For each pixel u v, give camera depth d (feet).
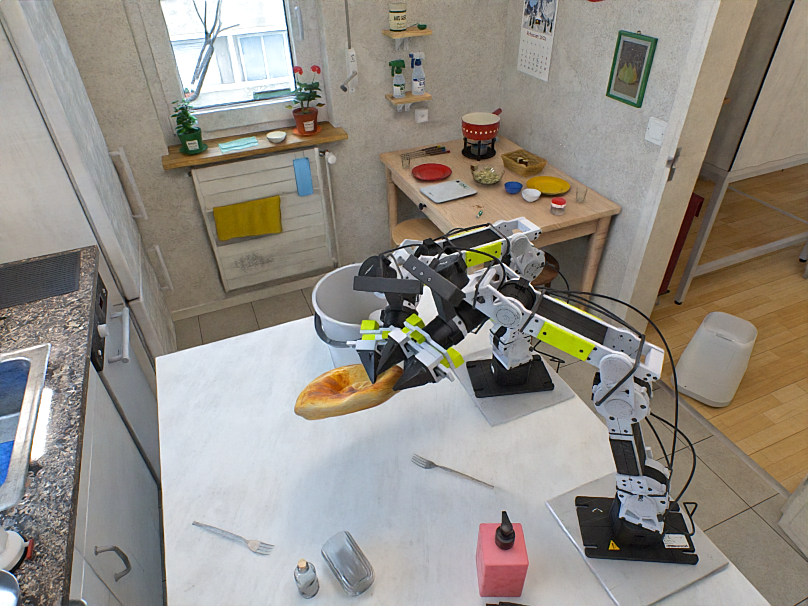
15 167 5.371
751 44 7.128
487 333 5.126
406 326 3.120
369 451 4.055
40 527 3.222
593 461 3.929
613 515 3.434
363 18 8.011
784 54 6.978
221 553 3.442
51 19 5.904
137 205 8.247
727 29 5.670
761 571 5.778
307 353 4.965
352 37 8.102
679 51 6.065
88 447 4.326
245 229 8.719
